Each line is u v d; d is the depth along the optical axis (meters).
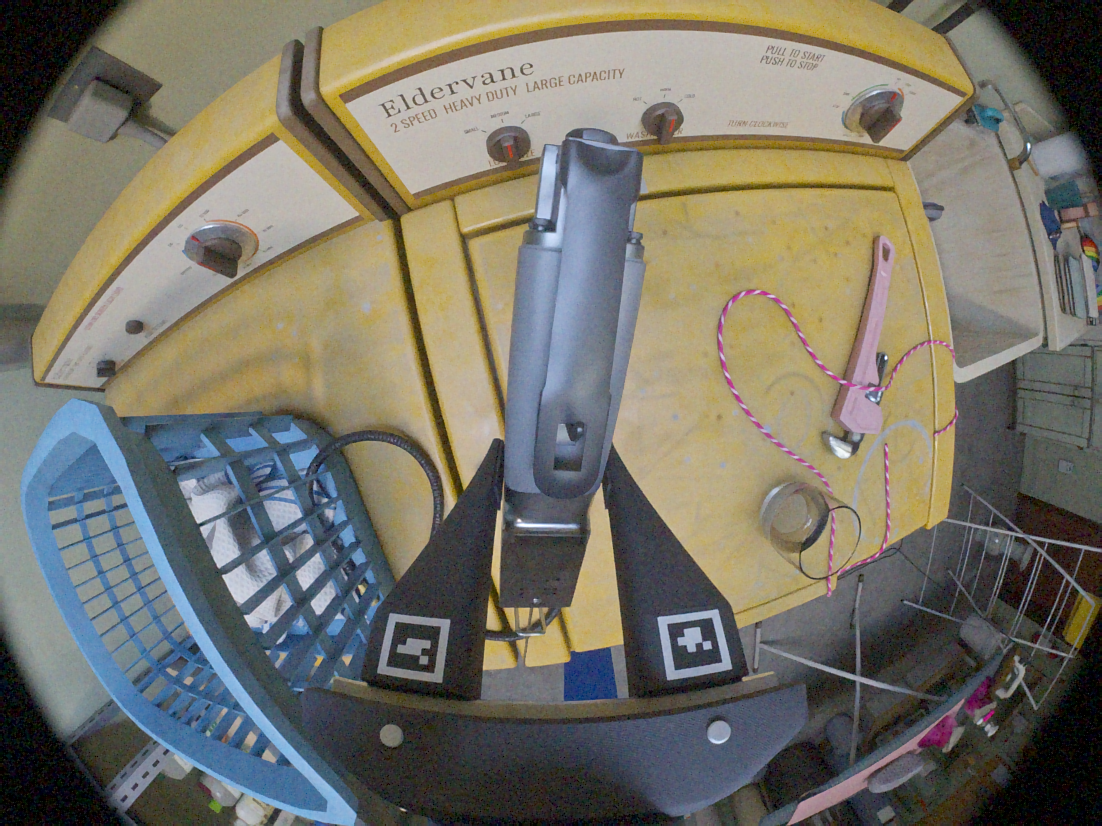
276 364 0.353
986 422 1.205
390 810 0.937
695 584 0.096
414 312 0.360
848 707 1.489
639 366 0.339
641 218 0.320
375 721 0.060
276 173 0.211
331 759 0.159
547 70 0.197
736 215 0.315
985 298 0.511
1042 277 0.318
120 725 0.241
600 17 0.153
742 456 0.347
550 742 0.060
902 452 0.339
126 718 0.270
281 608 0.308
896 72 0.151
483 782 0.052
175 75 0.149
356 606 0.281
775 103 0.234
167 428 0.160
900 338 0.321
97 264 0.177
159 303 0.279
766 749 0.052
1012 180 0.308
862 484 0.347
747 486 0.351
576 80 0.210
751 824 1.143
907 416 0.333
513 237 0.327
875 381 0.307
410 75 0.173
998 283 0.453
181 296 0.293
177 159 0.163
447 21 0.150
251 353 0.352
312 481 0.315
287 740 0.122
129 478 0.101
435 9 0.148
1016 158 0.194
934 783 0.626
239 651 0.138
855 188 0.316
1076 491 0.686
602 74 0.206
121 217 0.170
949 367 0.323
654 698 0.077
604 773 0.054
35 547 0.140
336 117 0.185
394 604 0.091
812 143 0.291
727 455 0.347
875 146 0.275
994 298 0.480
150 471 0.127
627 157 0.086
